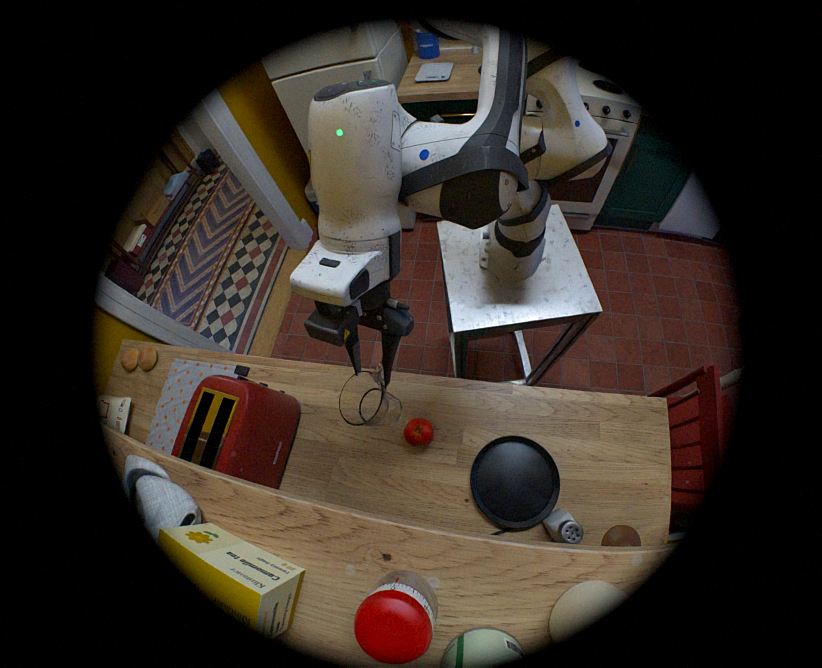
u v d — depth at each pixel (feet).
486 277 2.576
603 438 1.895
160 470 1.008
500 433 2.019
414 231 6.752
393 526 0.861
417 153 0.872
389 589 0.662
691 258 5.450
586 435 1.922
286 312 6.418
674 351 4.822
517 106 0.800
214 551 0.742
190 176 8.629
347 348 1.357
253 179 5.088
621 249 5.777
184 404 2.490
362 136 0.700
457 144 0.810
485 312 2.447
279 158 5.680
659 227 5.413
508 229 2.075
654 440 1.827
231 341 6.354
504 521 1.755
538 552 0.774
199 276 7.359
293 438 2.189
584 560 0.743
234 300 6.811
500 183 0.828
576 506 1.765
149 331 3.428
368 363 5.638
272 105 5.135
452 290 2.577
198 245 7.896
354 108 0.661
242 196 8.441
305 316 6.293
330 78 3.729
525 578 0.752
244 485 0.974
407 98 4.006
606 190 4.860
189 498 0.927
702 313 4.987
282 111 5.467
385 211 0.870
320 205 0.867
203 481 0.997
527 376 4.513
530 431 1.993
